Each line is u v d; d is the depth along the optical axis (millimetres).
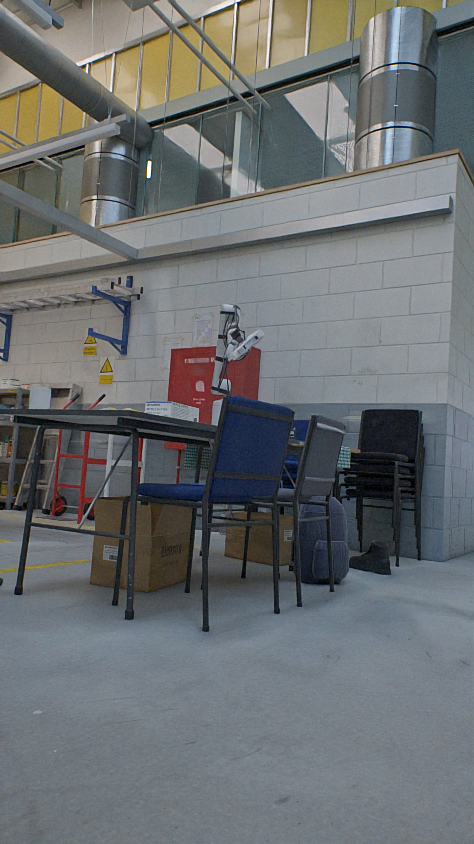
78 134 5299
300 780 1140
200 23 9545
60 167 10831
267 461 2417
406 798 1105
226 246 5614
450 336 4556
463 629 2409
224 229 5729
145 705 1439
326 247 5152
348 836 978
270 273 5413
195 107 9261
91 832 944
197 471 3548
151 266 6156
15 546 3814
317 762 1214
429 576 3700
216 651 1893
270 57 8784
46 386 6773
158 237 6148
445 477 4470
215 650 1903
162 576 2796
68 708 1396
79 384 6510
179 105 9427
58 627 2051
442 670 1863
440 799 1111
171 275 6006
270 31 8779
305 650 1968
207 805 1036
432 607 2787
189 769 1152
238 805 1043
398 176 4888
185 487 2306
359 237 5008
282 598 2752
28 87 11573
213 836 953
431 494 4486
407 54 7195
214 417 3508
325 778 1154
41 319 6936
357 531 4746
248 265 5544
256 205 5569
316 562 3120
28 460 6353
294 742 1296
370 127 7279
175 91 9670
